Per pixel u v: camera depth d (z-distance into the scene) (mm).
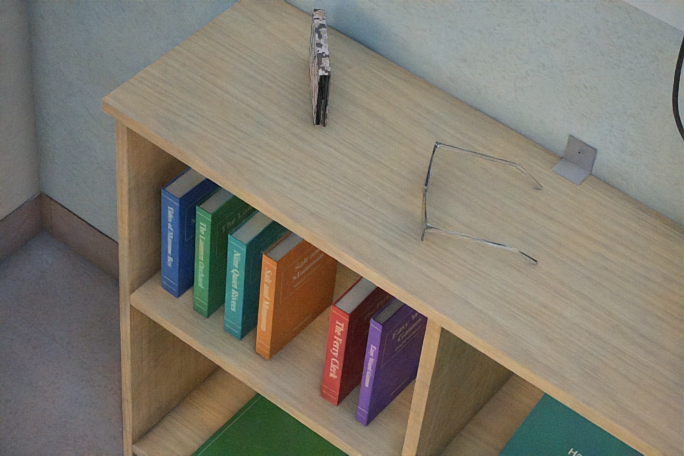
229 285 2162
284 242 2090
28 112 2735
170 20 2361
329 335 2076
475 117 2040
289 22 2140
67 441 2644
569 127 1968
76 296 2857
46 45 2611
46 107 2718
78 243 2901
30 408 2684
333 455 2537
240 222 2178
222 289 2240
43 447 2632
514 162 1989
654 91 1850
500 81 1999
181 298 2270
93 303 2849
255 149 1970
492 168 1979
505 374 2188
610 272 1875
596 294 1850
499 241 1896
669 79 1826
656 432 1721
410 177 1957
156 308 2254
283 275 2097
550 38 1906
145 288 2277
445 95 2064
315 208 1909
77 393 2712
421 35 2043
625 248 1904
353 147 1985
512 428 2159
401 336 2068
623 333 1813
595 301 1843
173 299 2267
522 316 1819
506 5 1922
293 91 2047
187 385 2585
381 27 2082
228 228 2157
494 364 2115
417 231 1896
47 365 2747
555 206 1942
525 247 1892
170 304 2261
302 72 2073
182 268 2233
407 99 2053
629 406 1743
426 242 1885
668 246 1911
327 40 1988
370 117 2025
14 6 2556
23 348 2768
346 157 1972
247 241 2093
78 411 2687
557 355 1784
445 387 1984
